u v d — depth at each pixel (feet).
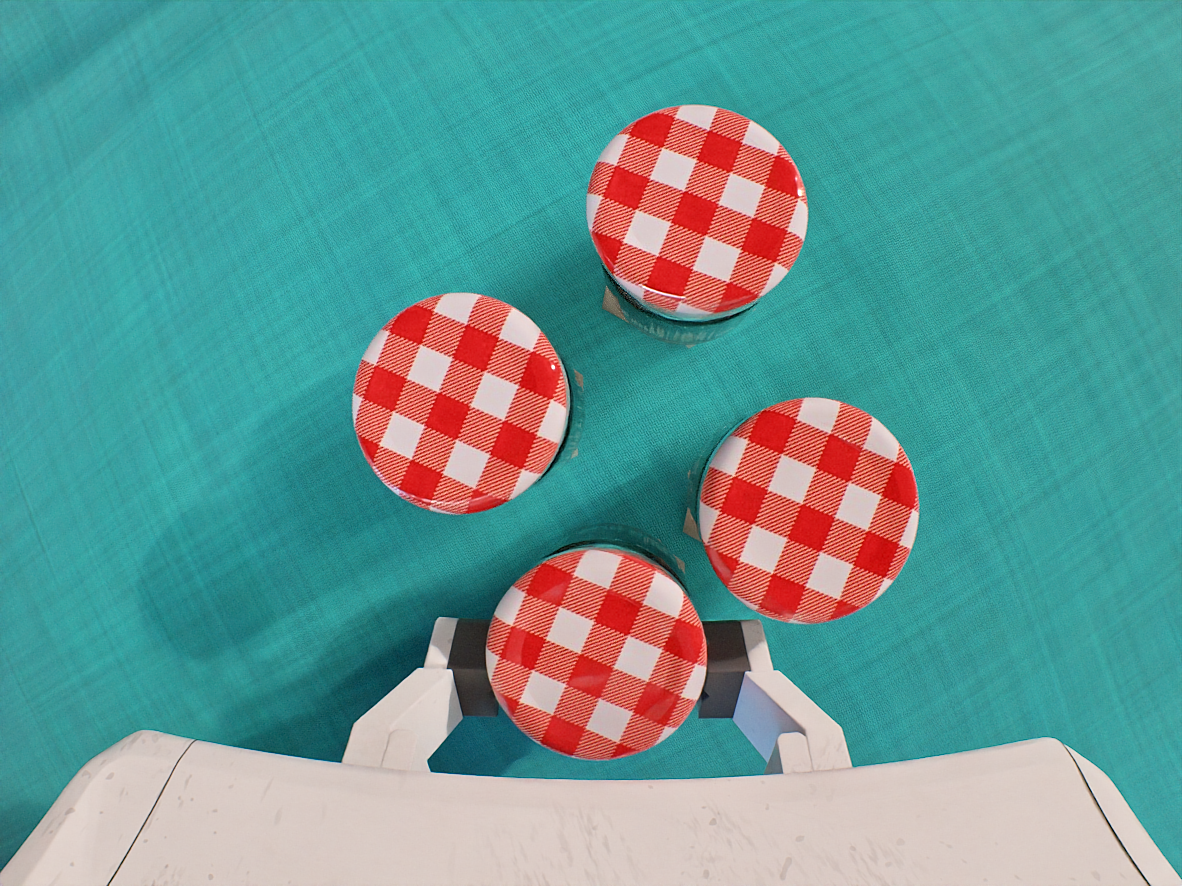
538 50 0.597
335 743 0.626
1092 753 0.543
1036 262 0.549
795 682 0.579
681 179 0.406
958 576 0.562
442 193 0.608
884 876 0.269
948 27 0.552
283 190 0.626
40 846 0.261
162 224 0.643
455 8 0.605
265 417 0.629
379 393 0.427
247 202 0.630
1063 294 0.546
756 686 0.420
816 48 0.568
